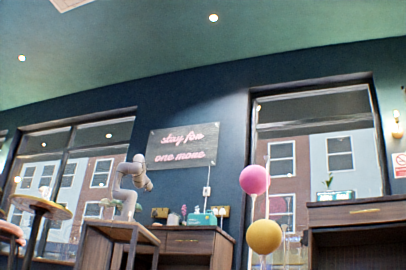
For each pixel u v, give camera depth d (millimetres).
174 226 2511
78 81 4250
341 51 3217
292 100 3321
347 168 2797
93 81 4226
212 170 3123
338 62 3170
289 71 3333
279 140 3169
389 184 2564
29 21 3386
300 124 3143
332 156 2899
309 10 2979
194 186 3112
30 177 4221
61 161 4083
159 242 2415
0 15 3311
